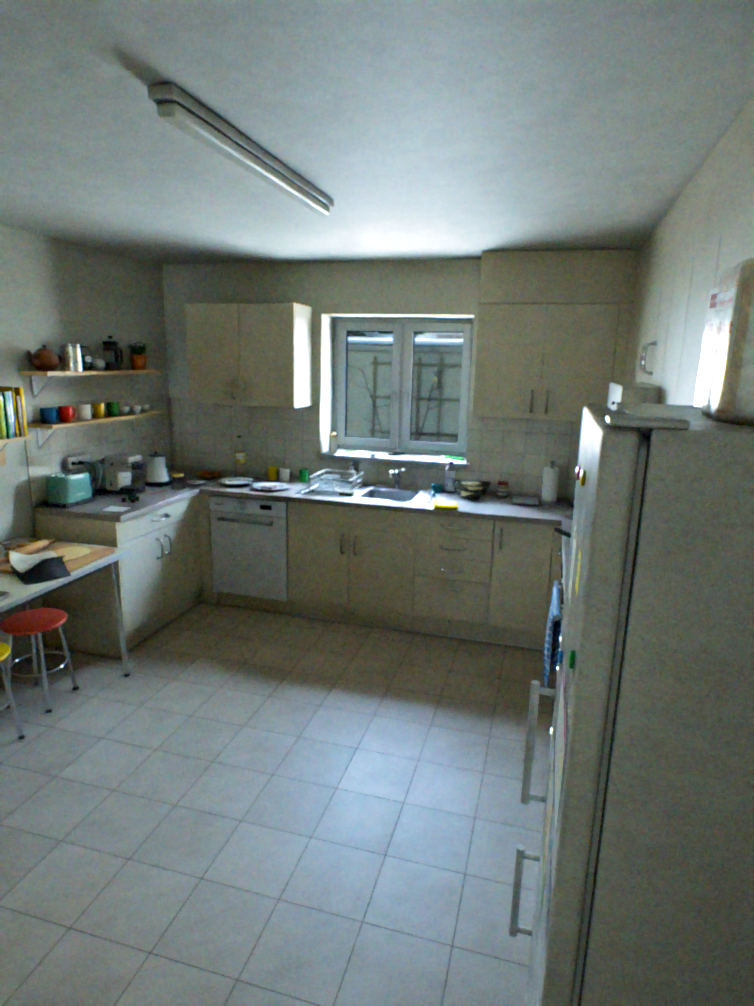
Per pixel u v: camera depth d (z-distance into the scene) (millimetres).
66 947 1964
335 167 2229
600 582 904
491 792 2718
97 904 2120
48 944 1973
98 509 3750
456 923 2082
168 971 1896
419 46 1352
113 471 4116
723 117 1696
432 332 4614
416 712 3319
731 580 856
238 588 4526
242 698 3412
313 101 1657
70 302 3928
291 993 1840
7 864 2275
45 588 2903
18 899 2132
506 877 2273
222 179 2418
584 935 1048
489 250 3828
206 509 4463
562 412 3906
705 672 891
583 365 3815
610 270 3674
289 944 1993
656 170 2172
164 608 4177
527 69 1445
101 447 4299
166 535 4098
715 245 1741
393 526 4105
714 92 1542
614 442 859
